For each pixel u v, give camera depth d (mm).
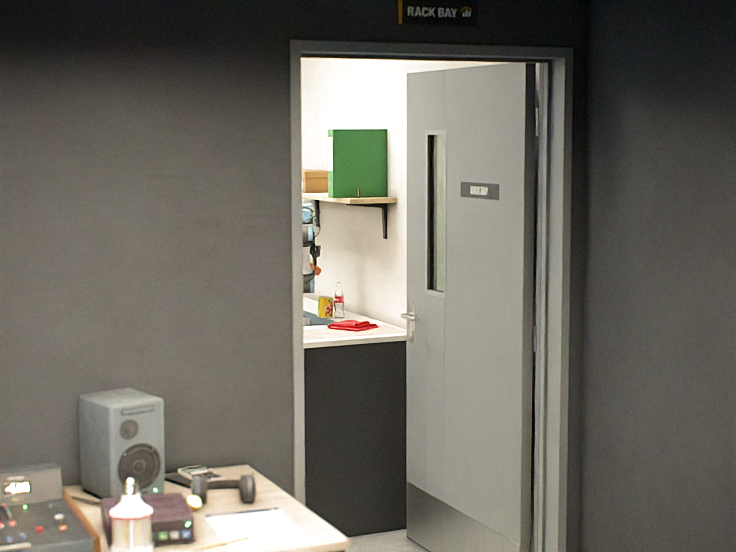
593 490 4530
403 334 5689
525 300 4625
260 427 4066
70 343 3788
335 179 5876
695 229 3943
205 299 3947
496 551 4889
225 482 3758
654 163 4115
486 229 4840
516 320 4669
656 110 4092
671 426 4101
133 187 3818
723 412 3864
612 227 4345
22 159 3676
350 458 5630
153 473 3647
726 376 3843
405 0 4118
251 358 4030
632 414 4293
